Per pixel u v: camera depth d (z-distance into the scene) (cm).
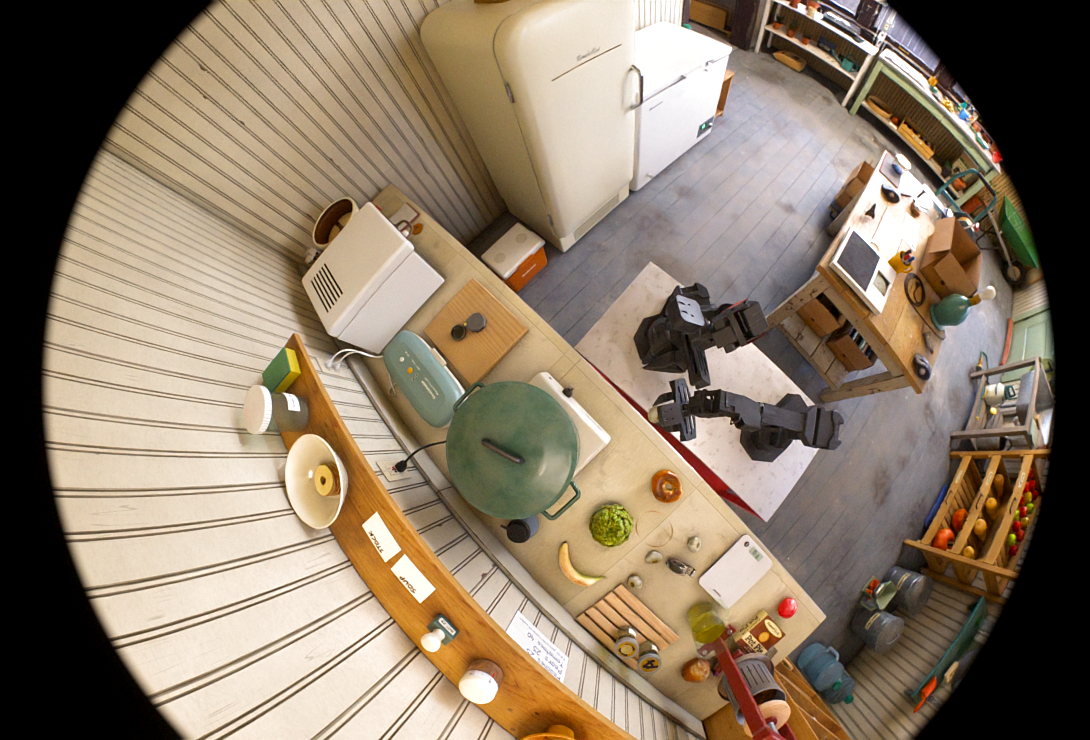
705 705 76.7
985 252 128.9
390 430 103.1
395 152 129.4
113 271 27.1
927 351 82.7
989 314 125.8
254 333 70.6
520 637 68.5
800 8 126.9
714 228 193.3
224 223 84.9
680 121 164.2
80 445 13.4
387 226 92.7
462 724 36.2
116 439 20.2
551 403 71.9
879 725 60.2
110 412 20.6
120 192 30.4
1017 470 70.2
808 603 76.8
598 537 86.6
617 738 36.3
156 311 38.2
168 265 46.4
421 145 136.5
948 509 111.9
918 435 141.4
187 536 25.0
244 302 73.8
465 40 73.9
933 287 83.3
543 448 69.4
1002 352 117.2
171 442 30.7
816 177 182.7
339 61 73.7
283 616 30.5
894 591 113.5
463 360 109.1
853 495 149.6
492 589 78.7
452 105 128.1
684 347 51.3
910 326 86.2
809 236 179.0
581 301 202.4
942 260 69.9
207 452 37.3
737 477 104.0
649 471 95.9
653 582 89.9
